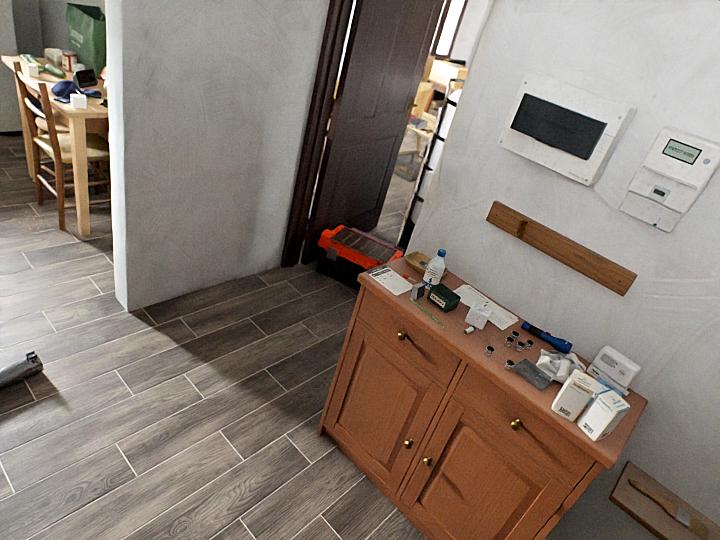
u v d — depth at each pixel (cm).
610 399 118.7
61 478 164.1
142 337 226.5
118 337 222.9
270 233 283.3
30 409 182.4
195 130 212.1
